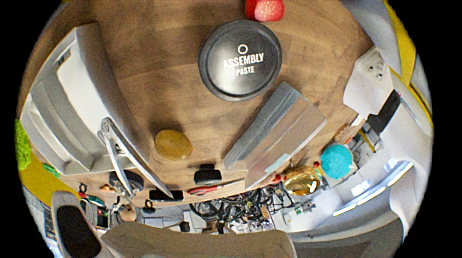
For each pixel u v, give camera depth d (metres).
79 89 0.083
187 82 0.138
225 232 0.132
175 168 0.266
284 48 0.128
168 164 0.248
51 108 0.061
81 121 0.112
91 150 0.155
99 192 0.293
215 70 0.091
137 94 0.128
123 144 0.127
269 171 0.200
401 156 0.069
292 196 5.545
